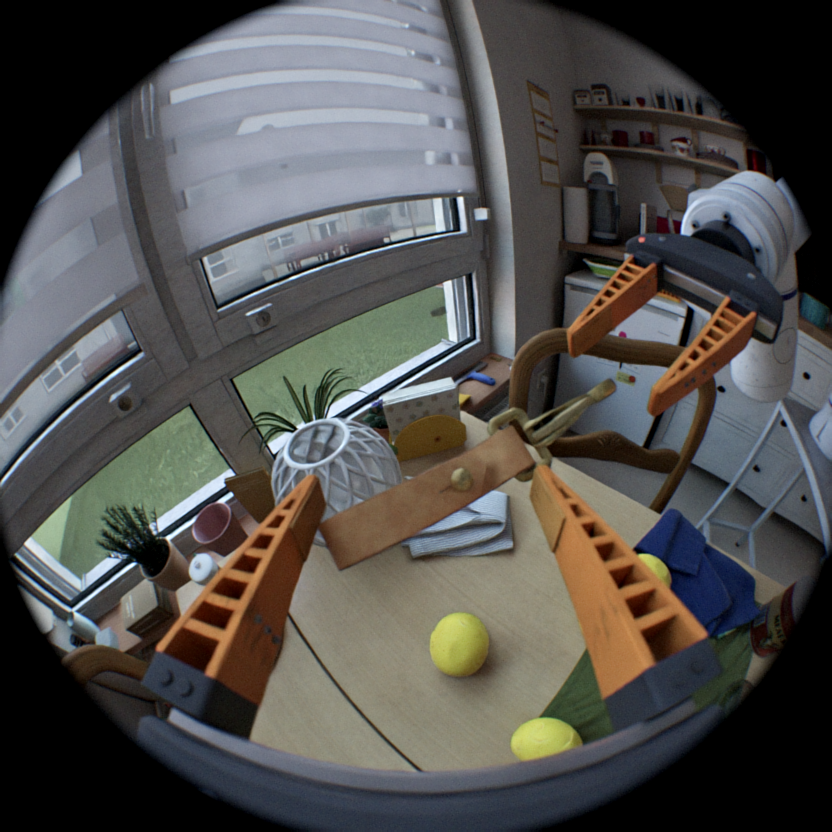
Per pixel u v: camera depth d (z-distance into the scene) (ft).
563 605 1.012
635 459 1.879
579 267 4.354
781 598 0.395
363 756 0.594
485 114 2.033
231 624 0.170
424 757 0.587
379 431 2.729
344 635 1.049
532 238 3.109
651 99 1.761
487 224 2.982
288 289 1.927
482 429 1.965
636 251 0.508
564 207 3.238
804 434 1.011
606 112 2.350
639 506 1.281
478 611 1.078
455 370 3.709
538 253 3.315
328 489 1.078
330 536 0.341
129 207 0.826
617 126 2.612
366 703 0.795
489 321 3.802
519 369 1.928
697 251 0.372
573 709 0.636
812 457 0.837
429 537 1.357
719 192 0.317
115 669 0.526
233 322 1.744
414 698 0.805
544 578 1.134
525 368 1.912
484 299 3.558
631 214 3.571
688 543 0.955
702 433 1.500
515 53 1.550
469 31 1.245
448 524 1.364
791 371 0.457
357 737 0.666
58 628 0.769
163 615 1.470
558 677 0.768
